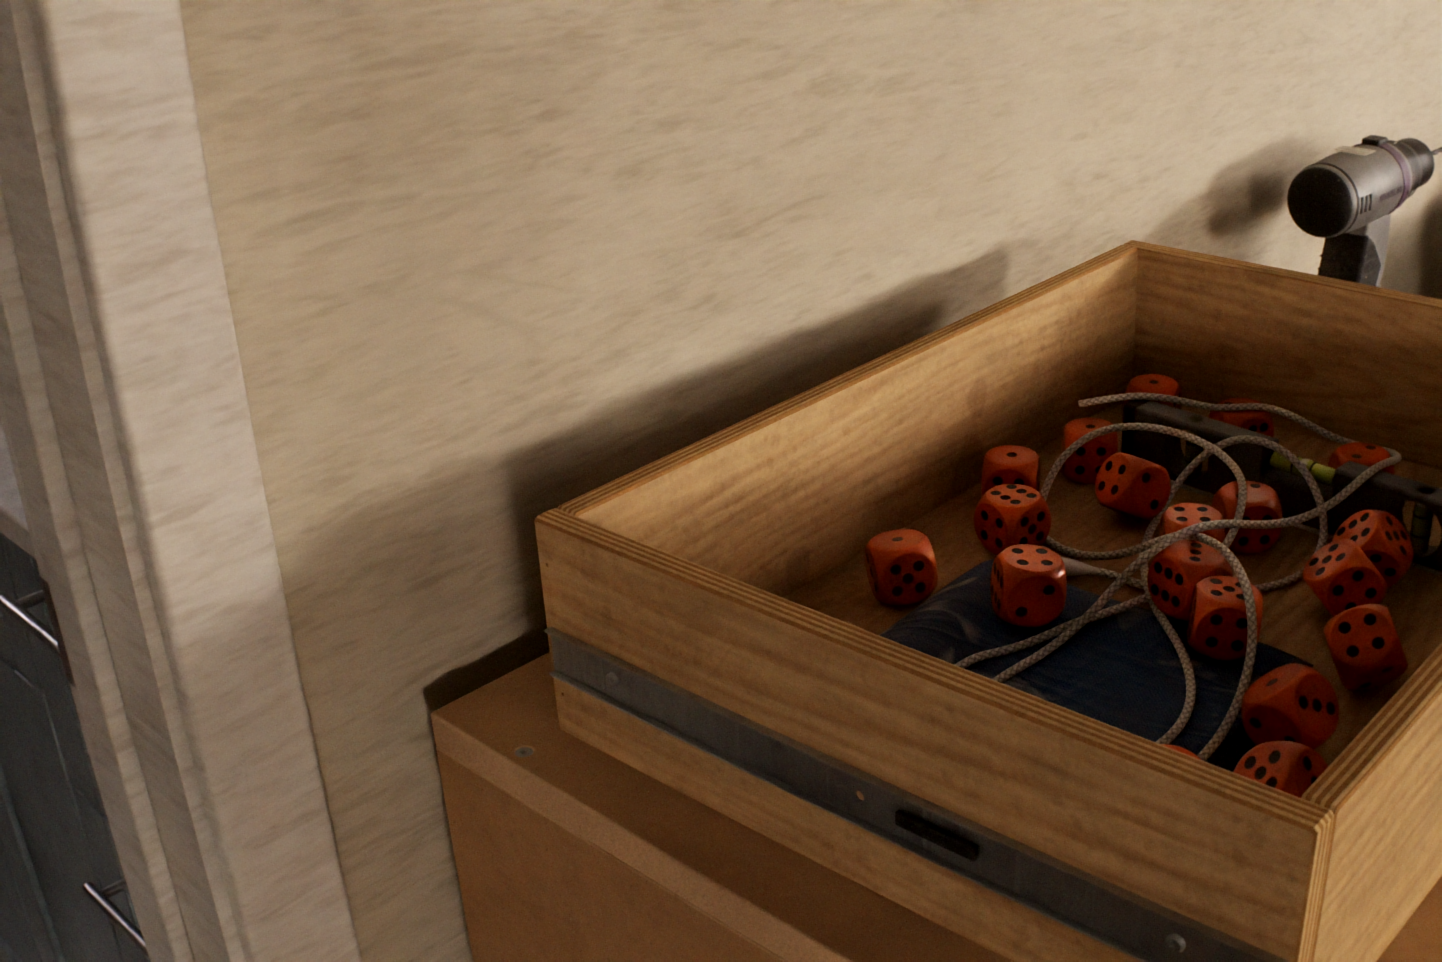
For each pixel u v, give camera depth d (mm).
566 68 757
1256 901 490
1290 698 641
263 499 683
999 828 560
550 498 821
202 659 680
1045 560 748
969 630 753
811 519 819
